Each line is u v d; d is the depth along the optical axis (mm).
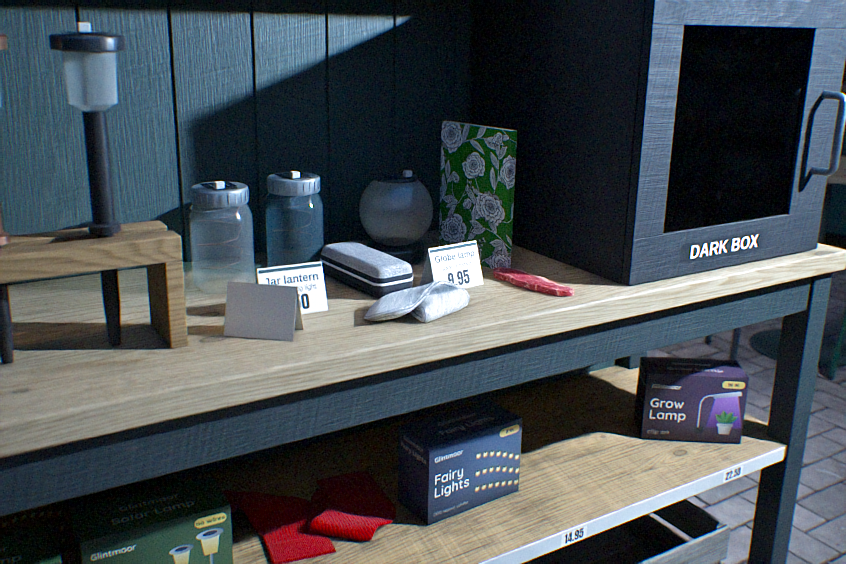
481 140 1250
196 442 895
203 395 863
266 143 1300
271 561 1158
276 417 940
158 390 839
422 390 1042
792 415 1504
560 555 1739
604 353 1203
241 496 1308
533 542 1220
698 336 1309
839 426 2722
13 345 944
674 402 1506
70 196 1167
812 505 2262
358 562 1165
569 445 1504
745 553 2047
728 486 2347
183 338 947
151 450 870
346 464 1423
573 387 1746
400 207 1245
